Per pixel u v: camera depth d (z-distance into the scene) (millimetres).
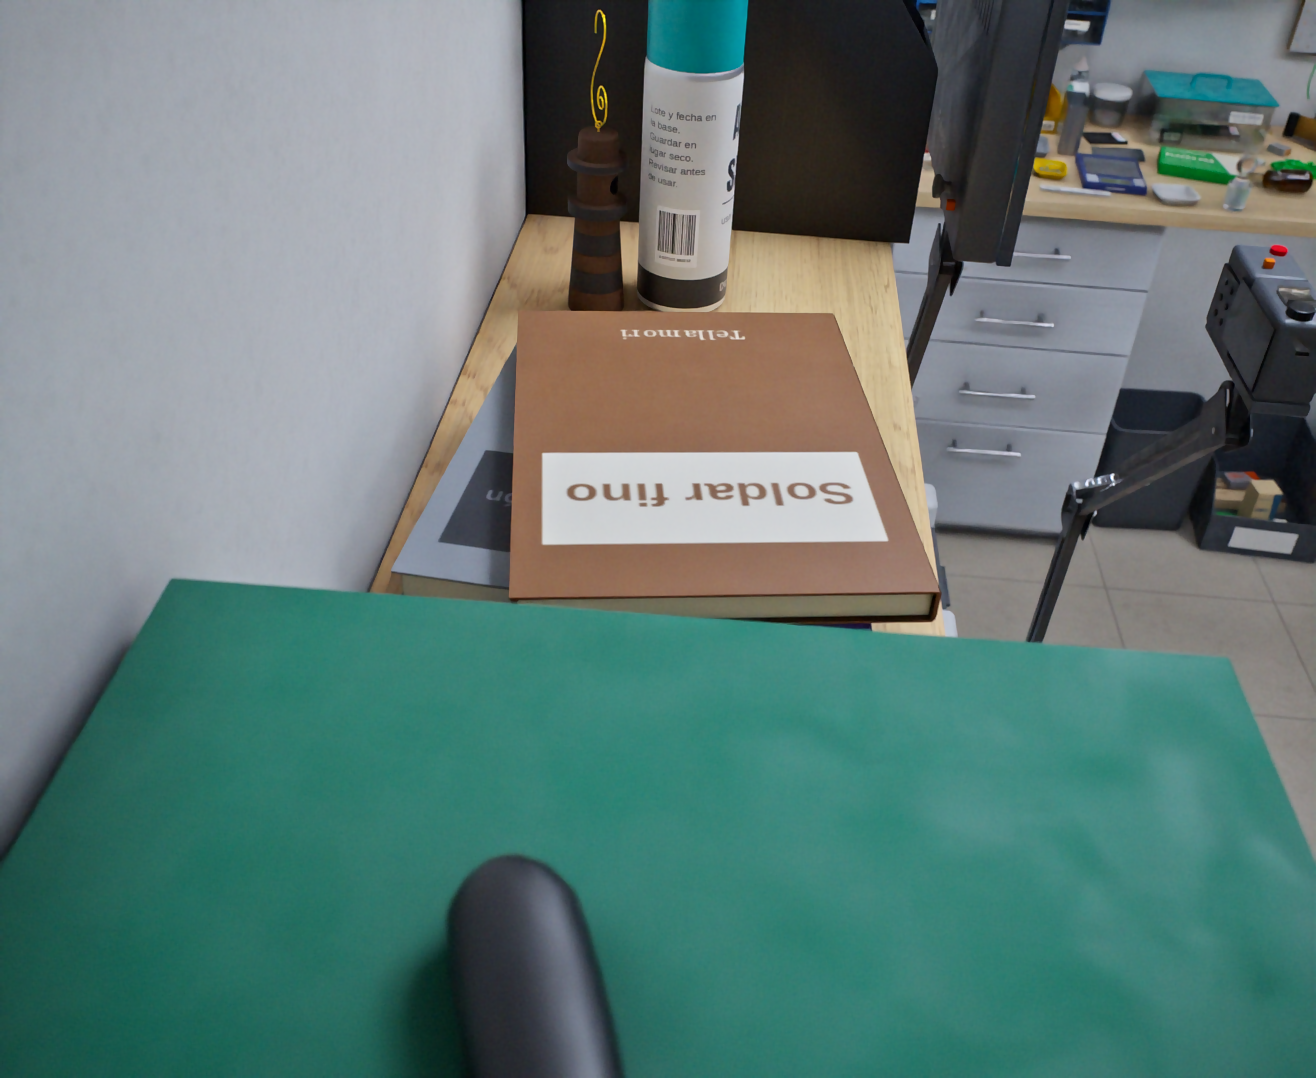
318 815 258
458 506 501
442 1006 226
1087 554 3197
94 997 223
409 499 584
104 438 295
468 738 277
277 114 387
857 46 768
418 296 578
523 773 270
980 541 3216
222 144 348
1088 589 3084
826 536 475
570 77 791
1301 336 805
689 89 662
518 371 559
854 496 496
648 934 240
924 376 2936
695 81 660
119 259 295
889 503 494
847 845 259
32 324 261
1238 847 265
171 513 335
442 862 250
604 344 582
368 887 245
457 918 222
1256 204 2690
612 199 700
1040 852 261
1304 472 3343
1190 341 3459
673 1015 227
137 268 305
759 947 239
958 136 840
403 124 529
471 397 658
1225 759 285
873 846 260
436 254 606
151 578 326
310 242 426
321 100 425
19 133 250
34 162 257
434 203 594
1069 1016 231
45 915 236
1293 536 3178
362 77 468
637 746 278
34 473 266
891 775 275
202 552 358
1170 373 3519
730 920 243
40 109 257
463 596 472
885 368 706
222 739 273
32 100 254
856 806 268
